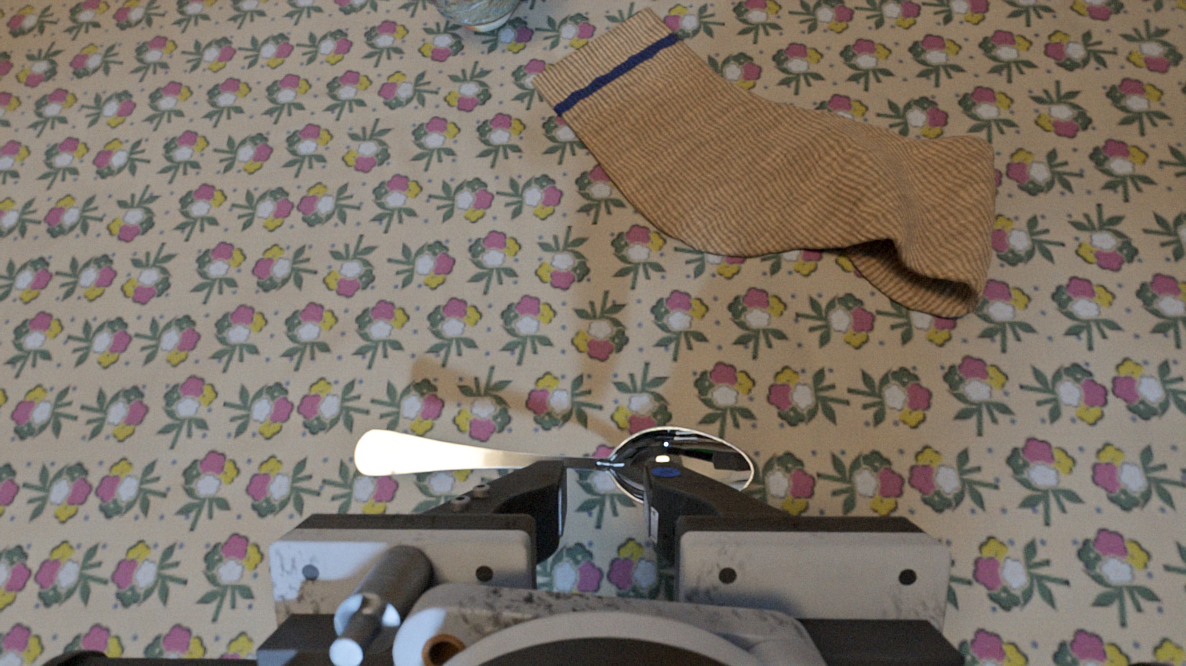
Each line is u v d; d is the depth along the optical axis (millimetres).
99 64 251
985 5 226
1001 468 171
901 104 215
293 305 206
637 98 220
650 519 132
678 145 212
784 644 55
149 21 258
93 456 193
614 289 199
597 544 173
